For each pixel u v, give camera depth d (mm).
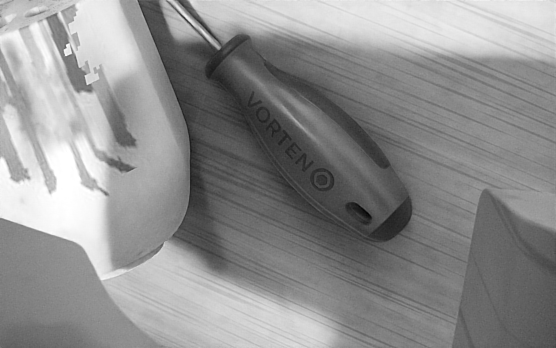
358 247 286
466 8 251
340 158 251
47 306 82
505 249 125
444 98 262
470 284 144
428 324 288
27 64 220
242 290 304
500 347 124
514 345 120
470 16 252
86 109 226
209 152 290
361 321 295
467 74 258
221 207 296
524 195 135
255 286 302
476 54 255
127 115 231
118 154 231
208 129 287
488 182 267
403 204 256
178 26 279
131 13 254
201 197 297
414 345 292
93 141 228
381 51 263
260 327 307
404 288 286
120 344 74
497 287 127
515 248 120
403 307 289
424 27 257
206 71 262
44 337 76
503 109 258
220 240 300
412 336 291
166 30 280
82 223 231
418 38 258
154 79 246
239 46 258
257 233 295
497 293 127
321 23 265
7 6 252
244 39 260
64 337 76
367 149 254
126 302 320
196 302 311
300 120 253
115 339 75
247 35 263
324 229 288
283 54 272
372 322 294
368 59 265
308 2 264
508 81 255
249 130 284
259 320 306
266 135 258
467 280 147
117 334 76
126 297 319
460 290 281
